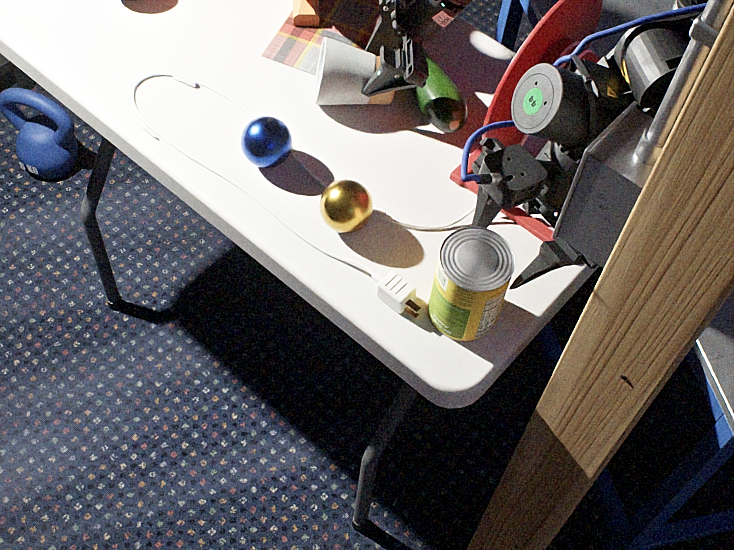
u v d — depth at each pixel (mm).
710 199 644
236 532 1617
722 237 658
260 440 1709
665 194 670
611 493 1476
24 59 1190
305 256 1043
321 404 1754
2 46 1214
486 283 915
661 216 687
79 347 1791
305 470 1683
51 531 1602
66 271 1880
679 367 1836
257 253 1066
